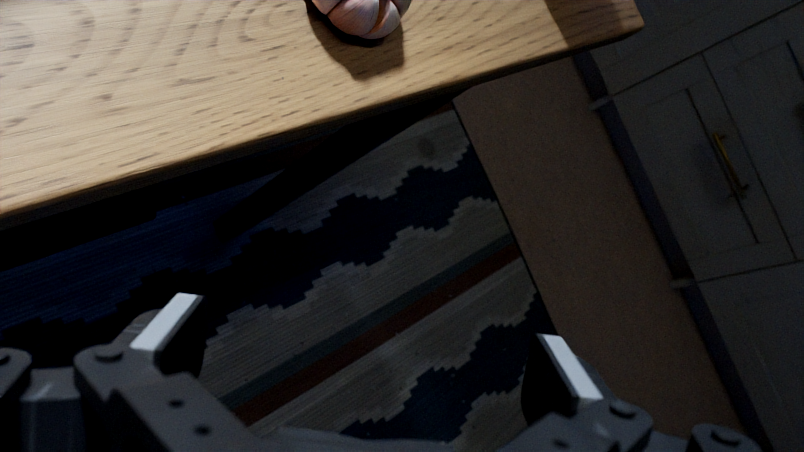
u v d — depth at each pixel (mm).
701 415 1712
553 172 1624
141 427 99
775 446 1702
